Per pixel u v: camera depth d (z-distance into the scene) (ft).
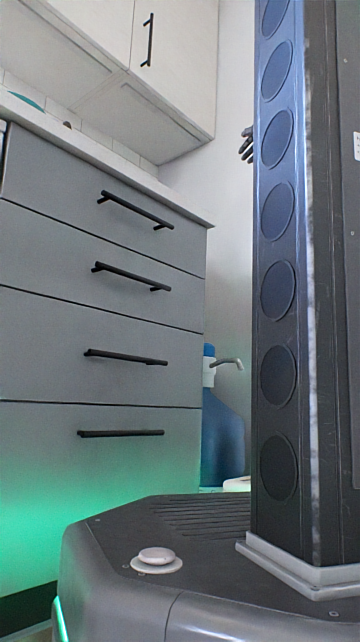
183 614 1.029
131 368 2.899
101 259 2.794
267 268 1.508
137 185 3.080
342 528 1.174
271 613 1.003
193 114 5.253
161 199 3.274
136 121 5.272
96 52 4.261
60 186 2.606
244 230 5.011
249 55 5.453
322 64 1.456
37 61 4.399
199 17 5.571
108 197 2.721
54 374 2.448
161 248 3.251
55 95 4.876
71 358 2.545
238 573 1.234
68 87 4.746
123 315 2.926
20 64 4.446
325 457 1.192
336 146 1.415
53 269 2.511
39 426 2.346
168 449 3.092
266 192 1.581
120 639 1.061
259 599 1.069
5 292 2.273
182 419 3.239
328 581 1.119
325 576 1.118
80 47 4.192
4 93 2.312
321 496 1.166
